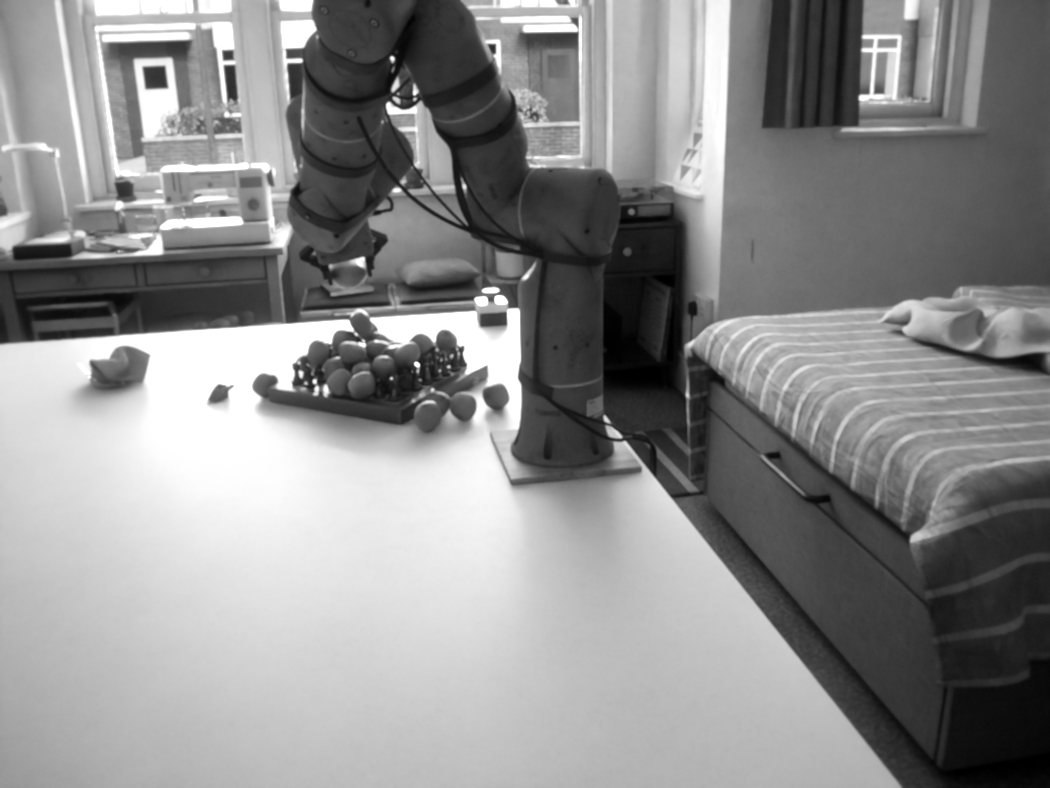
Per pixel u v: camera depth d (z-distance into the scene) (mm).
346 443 1504
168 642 971
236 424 1601
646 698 866
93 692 891
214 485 1356
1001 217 3597
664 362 3911
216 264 3272
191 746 815
